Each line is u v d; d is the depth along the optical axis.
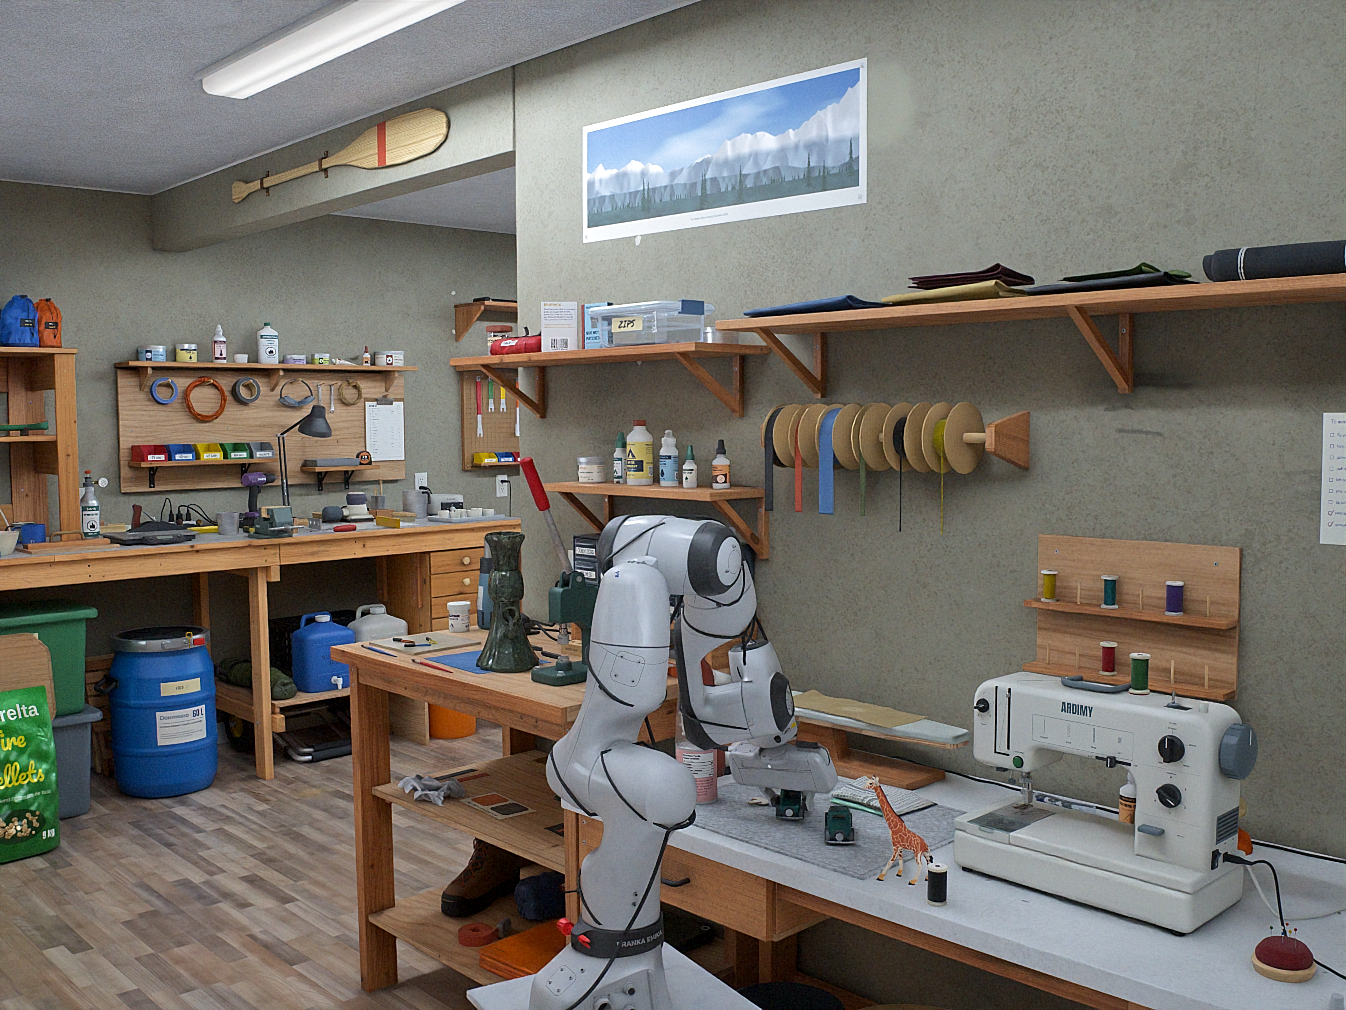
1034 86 2.296
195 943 3.449
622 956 1.687
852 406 2.516
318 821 4.524
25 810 4.092
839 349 2.665
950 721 2.512
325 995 3.139
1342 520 1.948
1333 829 1.980
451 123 3.640
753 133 2.803
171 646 4.737
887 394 2.581
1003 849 1.878
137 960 3.331
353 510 5.658
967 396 2.442
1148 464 2.181
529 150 3.396
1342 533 1.949
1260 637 2.053
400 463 6.170
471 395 6.457
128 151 4.441
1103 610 2.192
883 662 2.626
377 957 3.168
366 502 6.093
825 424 2.510
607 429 3.224
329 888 3.871
